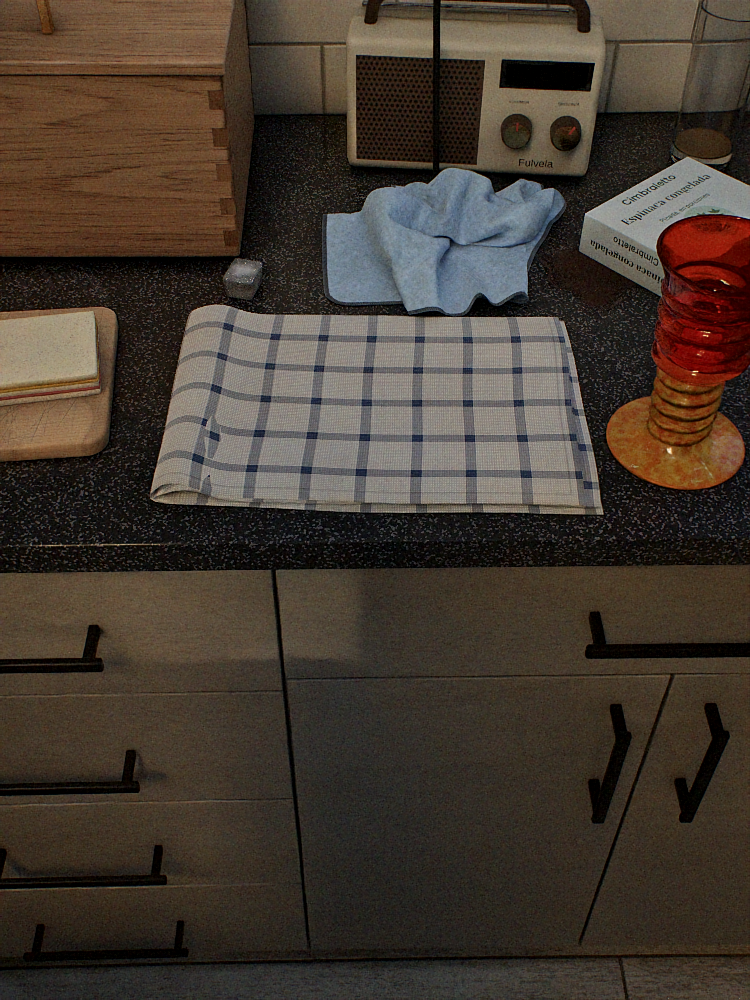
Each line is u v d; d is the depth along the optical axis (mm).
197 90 875
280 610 854
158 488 785
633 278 976
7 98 878
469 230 1009
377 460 810
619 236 965
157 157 916
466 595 845
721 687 943
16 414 831
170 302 955
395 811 1093
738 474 812
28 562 773
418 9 1055
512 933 1316
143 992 1425
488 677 928
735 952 1466
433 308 928
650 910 1275
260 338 910
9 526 772
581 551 776
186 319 938
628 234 959
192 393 842
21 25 893
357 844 1143
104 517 779
